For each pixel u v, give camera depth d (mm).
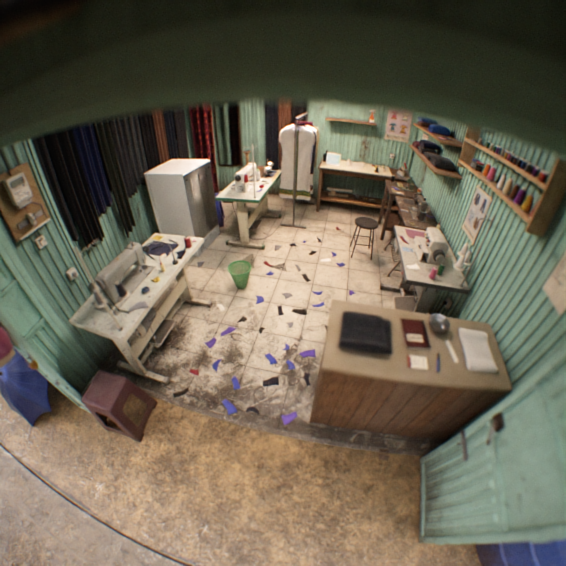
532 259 1140
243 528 1274
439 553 1063
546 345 948
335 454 1653
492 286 1538
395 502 1363
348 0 321
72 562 945
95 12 373
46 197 1379
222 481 1503
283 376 2152
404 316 1522
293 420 1859
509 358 1229
